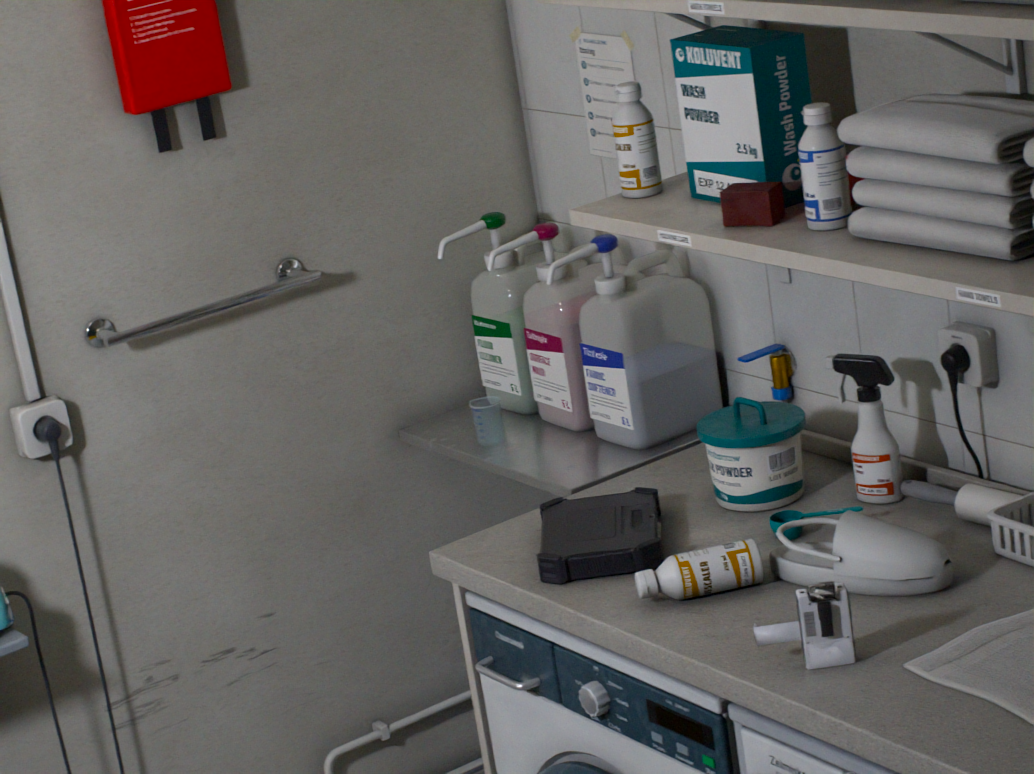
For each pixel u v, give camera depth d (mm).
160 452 3981
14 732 3917
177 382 3977
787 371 3866
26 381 3806
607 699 3410
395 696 4333
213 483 4047
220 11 3907
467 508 4352
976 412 3537
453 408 4297
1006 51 3266
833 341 3757
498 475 4378
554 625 3415
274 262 4042
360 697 4290
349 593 4239
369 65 4081
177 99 3844
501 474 3975
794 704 2993
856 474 3570
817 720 2963
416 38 4124
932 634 3116
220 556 4079
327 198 4078
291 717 4215
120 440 3936
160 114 3852
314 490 4162
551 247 4019
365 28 4064
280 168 4018
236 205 3983
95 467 3919
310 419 4133
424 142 4168
